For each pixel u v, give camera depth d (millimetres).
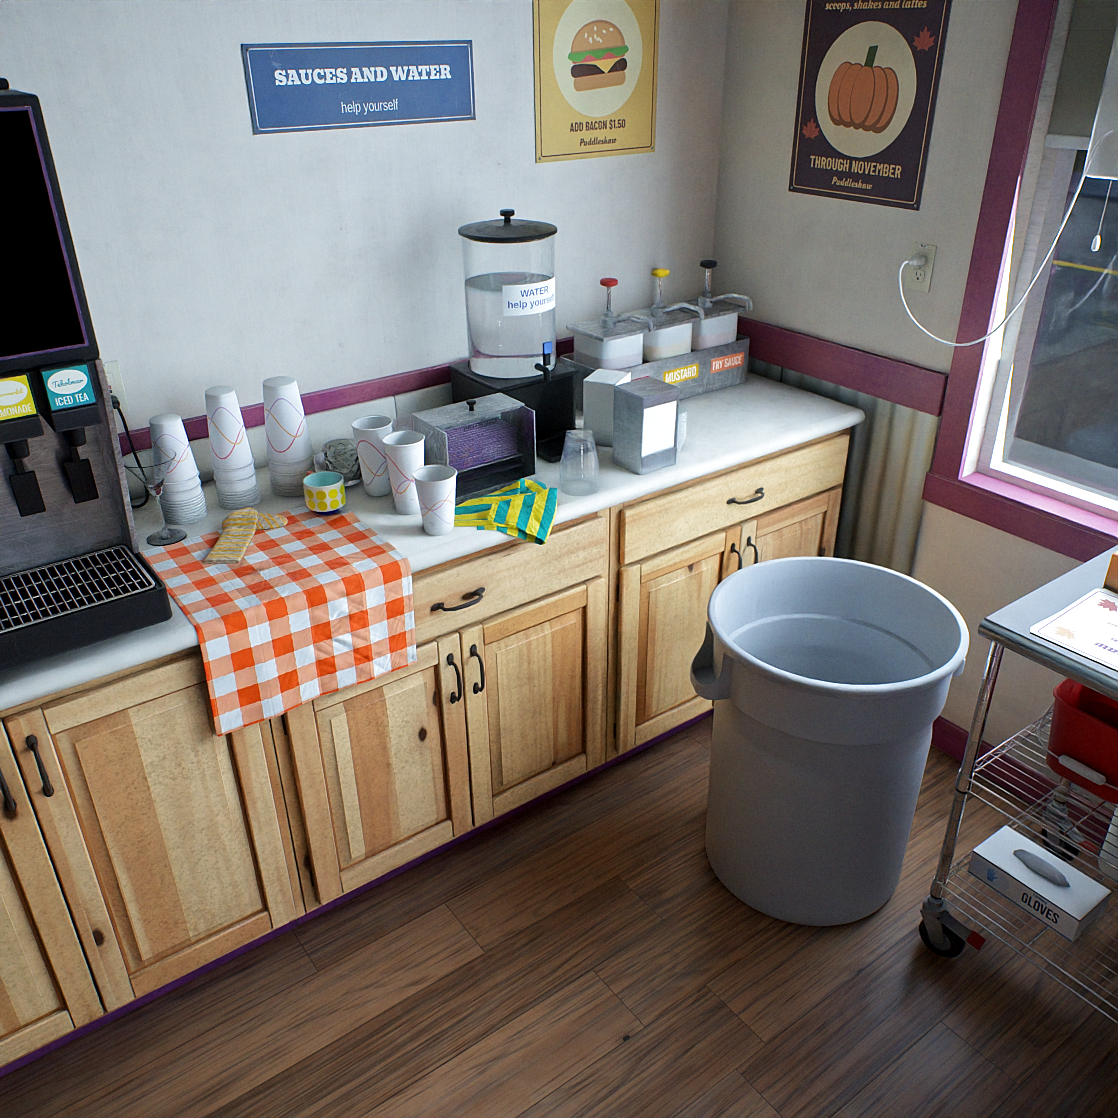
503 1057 2002
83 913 1828
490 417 2291
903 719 1984
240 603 1796
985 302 2321
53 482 1713
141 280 2067
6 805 1655
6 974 1782
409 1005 2109
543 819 2600
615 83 2565
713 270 3020
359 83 2175
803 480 2647
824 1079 1955
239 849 1993
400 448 2031
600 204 2687
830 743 1999
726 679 2101
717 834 2352
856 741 1990
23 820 1686
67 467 1671
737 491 2498
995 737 2685
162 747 1794
